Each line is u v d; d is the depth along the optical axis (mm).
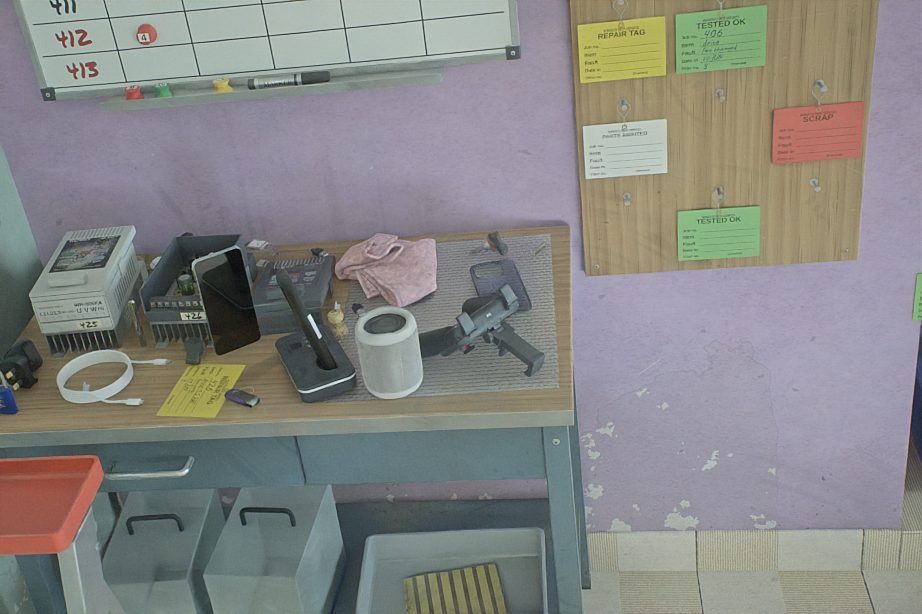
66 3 1929
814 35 1805
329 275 1938
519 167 1997
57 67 1990
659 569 2420
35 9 1941
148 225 2147
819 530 2320
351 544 2292
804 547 2343
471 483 2373
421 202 2054
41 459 1411
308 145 2023
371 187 2051
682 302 2096
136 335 1919
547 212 2035
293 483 1755
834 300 2058
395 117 1977
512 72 1911
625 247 2030
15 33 1983
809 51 1819
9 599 2043
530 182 2009
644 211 1990
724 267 2028
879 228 1979
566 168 1988
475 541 2195
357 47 1906
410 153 2008
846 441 2209
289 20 1896
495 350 1737
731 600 2333
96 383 1815
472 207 2047
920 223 1966
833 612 2277
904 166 1918
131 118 2038
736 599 2334
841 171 1913
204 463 1755
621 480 2322
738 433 2229
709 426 2229
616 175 1954
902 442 2195
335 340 1759
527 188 2016
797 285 2052
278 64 1938
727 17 1800
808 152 1895
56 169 2109
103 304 1846
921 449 2430
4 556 2033
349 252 1983
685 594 2361
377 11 1871
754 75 1847
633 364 2177
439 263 1979
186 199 2109
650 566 2419
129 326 1930
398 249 1956
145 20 1927
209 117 2019
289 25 1901
